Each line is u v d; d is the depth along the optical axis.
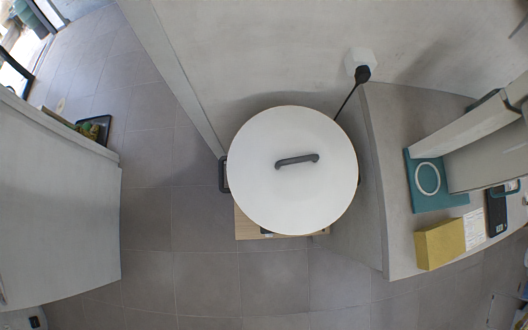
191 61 0.510
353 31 0.422
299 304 1.283
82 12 1.887
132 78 1.656
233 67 0.552
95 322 1.191
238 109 0.787
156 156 1.497
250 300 1.288
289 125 0.590
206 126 0.883
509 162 0.287
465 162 0.442
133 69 1.679
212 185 1.455
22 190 0.577
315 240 1.307
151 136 1.531
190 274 1.320
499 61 0.370
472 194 0.534
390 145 0.565
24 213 0.576
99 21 1.890
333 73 0.587
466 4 0.245
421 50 0.448
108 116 1.569
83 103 1.610
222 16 0.381
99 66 1.705
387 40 0.436
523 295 1.056
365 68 0.473
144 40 0.396
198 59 0.506
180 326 1.233
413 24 0.367
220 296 1.291
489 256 1.308
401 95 0.605
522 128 0.233
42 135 0.711
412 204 0.515
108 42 1.781
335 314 1.263
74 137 0.991
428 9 0.310
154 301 1.268
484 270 1.280
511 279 1.209
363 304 1.275
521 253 1.270
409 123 0.583
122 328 1.200
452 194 0.504
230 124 0.911
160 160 1.490
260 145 0.575
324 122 0.607
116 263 1.265
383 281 1.309
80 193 1.001
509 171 0.288
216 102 0.727
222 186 0.635
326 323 1.249
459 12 0.280
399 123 0.582
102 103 1.604
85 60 1.737
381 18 0.371
